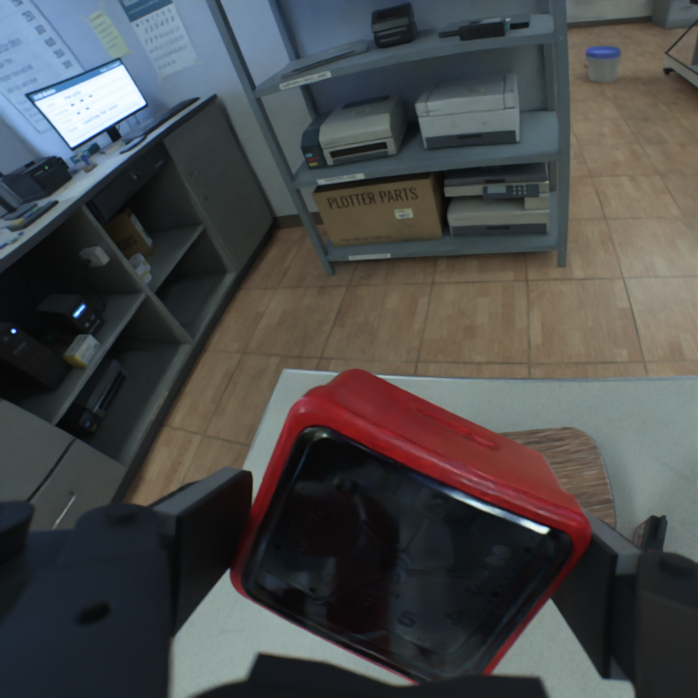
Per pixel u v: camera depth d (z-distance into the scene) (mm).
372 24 1154
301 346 1596
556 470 264
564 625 227
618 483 287
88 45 1604
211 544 68
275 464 70
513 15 1165
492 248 1571
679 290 1326
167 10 1434
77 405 1346
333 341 1575
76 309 1198
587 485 250
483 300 1541
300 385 444
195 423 1426
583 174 2009
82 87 1398
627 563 57
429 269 1745
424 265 1772
